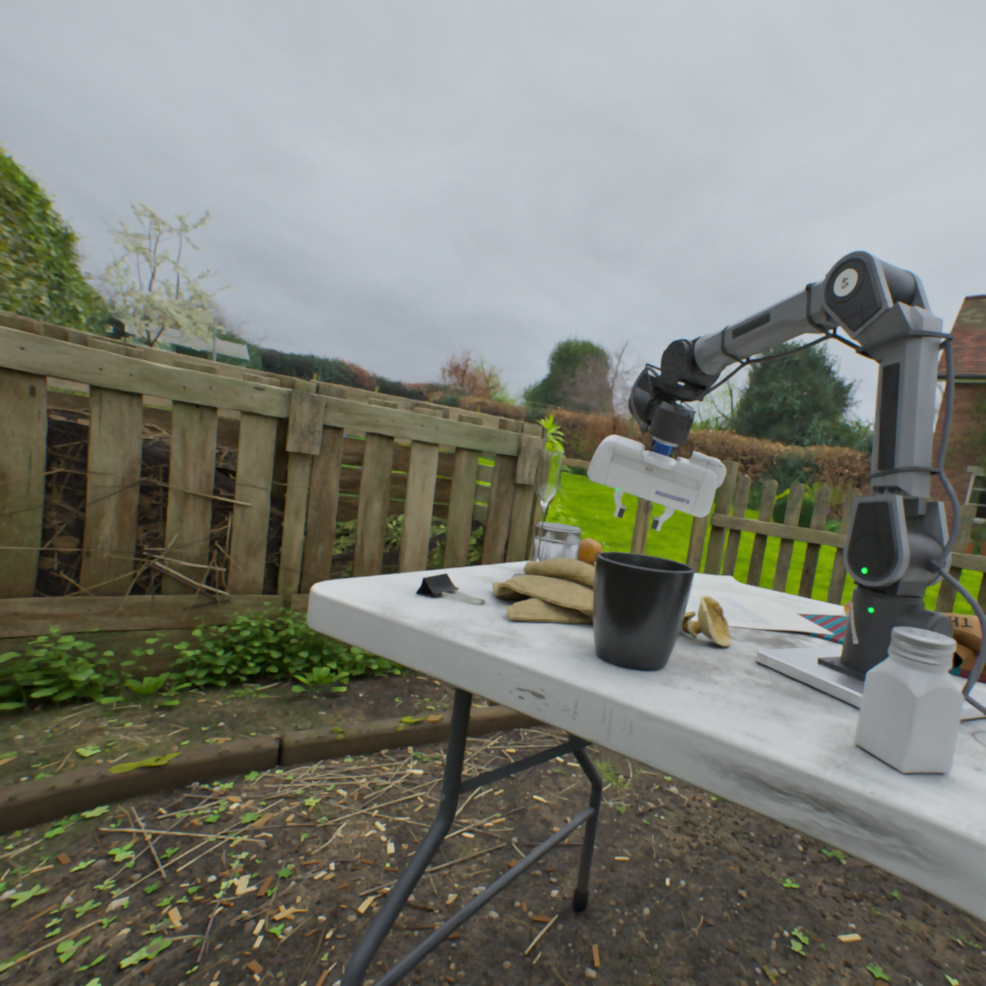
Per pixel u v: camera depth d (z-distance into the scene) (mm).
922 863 402
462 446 2613
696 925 1351
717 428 28855
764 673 641
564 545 984
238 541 2254
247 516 2255
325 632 703
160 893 1289
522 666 561
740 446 19704
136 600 2116
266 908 1248
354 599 699
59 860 1378
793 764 440
